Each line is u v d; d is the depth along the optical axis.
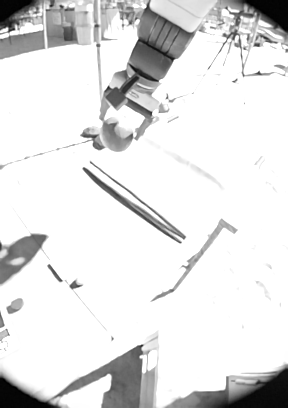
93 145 1.787
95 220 0.628
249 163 1.745
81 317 0.441
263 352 0.373
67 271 0.503
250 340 0.391
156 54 0.263
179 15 0.182
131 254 0.556
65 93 2.577
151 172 0.763
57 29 5.849
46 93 2.571
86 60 3.799
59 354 0.386
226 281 1.036
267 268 1.090
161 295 0.977
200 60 4.341
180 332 0.403
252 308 0.942
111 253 0.556
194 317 0.913
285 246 1.191
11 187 1.401
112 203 0.679
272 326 0.880
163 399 0.319
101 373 0.743
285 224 1.308
